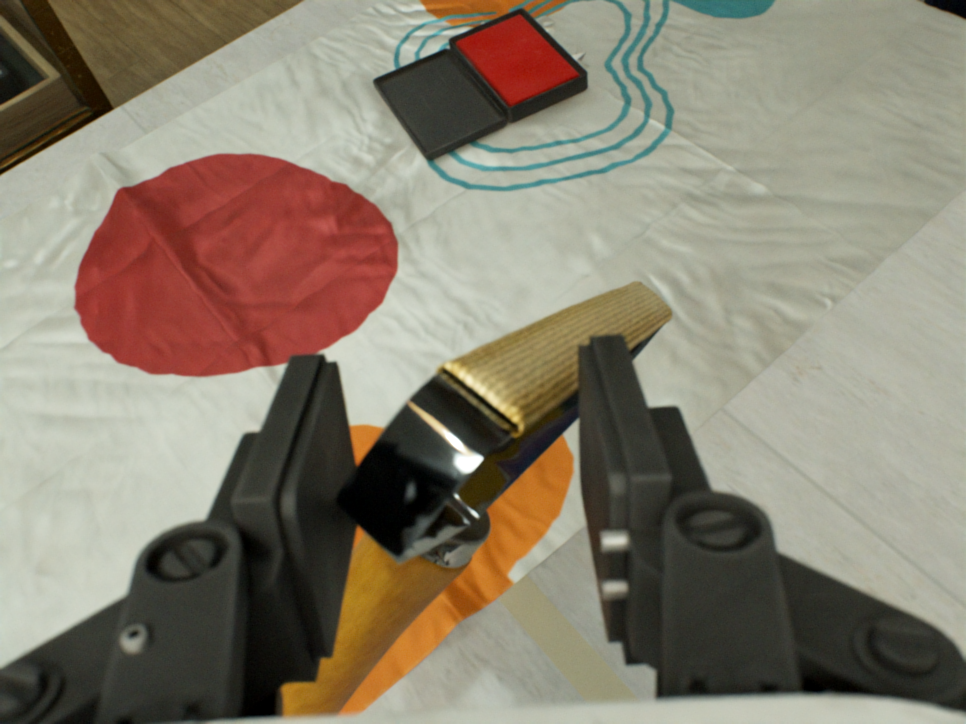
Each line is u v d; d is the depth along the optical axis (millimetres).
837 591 91
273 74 728
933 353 492
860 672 81
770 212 567
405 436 111
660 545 99
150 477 516
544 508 470
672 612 83
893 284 523
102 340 584
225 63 748
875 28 656
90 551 494
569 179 610
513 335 136
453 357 536
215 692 78
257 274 599
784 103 623
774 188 579
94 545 495
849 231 549
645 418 109
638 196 591
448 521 172
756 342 512
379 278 581
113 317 595
